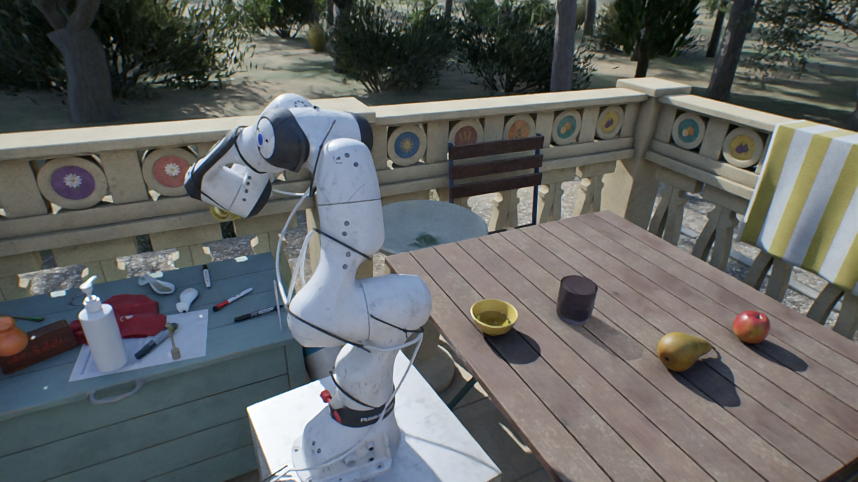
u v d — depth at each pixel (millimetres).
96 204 1510
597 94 2223
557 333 1079
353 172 819
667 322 1129
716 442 837
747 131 1986
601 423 863
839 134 1735
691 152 2214
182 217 1585
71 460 1227
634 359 1013
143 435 1288
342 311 822
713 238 2248
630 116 2349
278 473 962
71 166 1423
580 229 1535
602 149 2343
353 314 828
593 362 1001
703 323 1131
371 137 946
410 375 1210
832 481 1270
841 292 1807
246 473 1563
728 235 2166
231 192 1154
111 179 1479
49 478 1221
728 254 2206
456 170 1887
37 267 1497
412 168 1917
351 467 936
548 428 849
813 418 893
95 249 1548
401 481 957
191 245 1682
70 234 1462
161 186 1549
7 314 1385
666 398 921
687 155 2230
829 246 1763
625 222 1592
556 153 2222
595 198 2504
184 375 1266
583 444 822
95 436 1228
